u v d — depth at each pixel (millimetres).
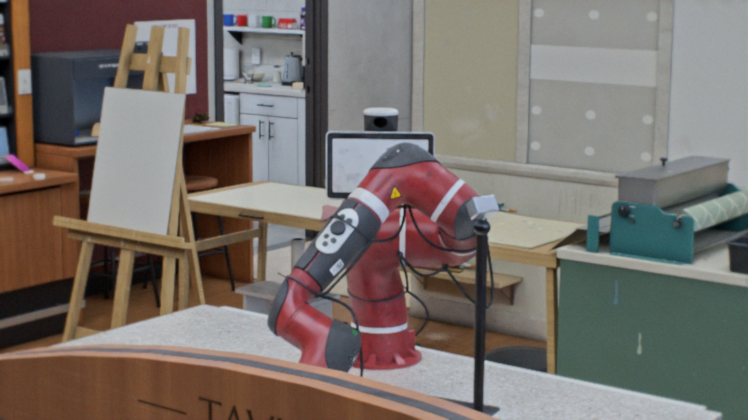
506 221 5201
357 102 9343
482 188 6883
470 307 7013
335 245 2768
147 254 7309
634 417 2979
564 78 6519
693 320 4305
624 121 6364
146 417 1050
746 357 4216
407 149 2852
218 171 7967
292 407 958
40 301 6722
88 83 7363
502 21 6680
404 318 3360
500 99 6748
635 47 6279
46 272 6691
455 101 6907
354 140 3285
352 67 9256
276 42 10518
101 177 5056
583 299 4531
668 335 4364
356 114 9349
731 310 4224
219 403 1000
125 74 5061
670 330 4357
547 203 6670
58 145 6928
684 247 4337
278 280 8008
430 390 3155
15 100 6816
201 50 8102
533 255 4698
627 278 4423
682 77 6162
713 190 4749
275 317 2716
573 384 3207
